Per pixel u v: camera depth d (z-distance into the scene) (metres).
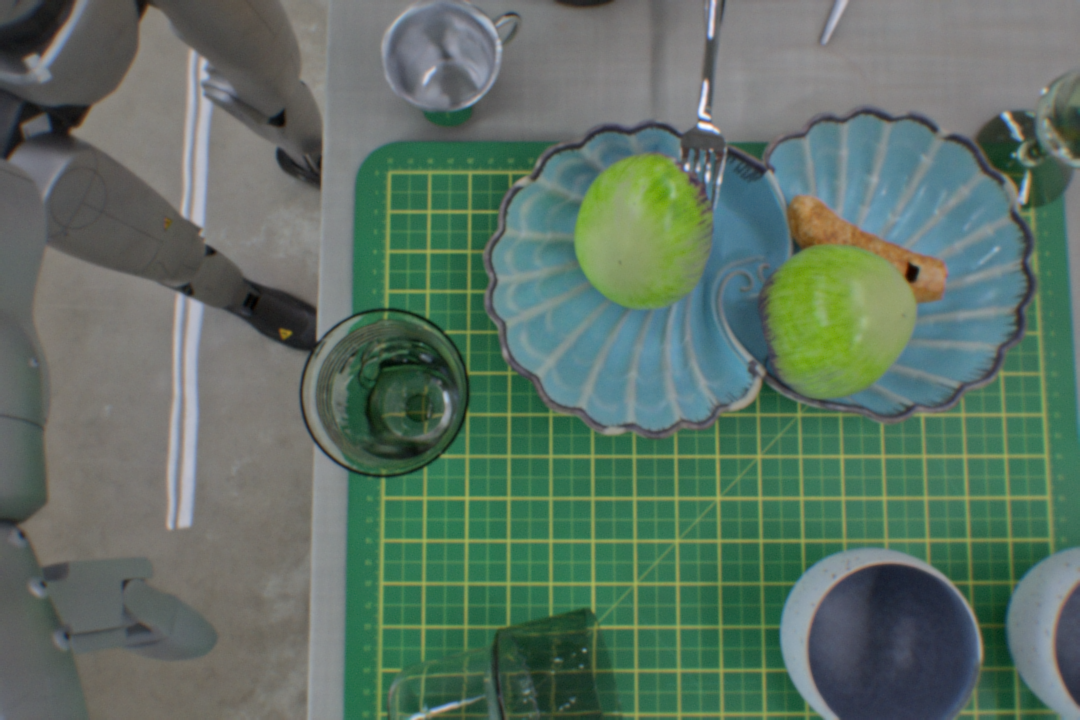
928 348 0.559
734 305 0.567
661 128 0.550
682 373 0.556
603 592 0.560
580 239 0.518
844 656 0.546
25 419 0.252
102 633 0.284
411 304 0.579
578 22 0.604
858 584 0.548
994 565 0.561
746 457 0.569
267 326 1.412
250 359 1.443
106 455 1.426
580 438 0.570
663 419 0.537
